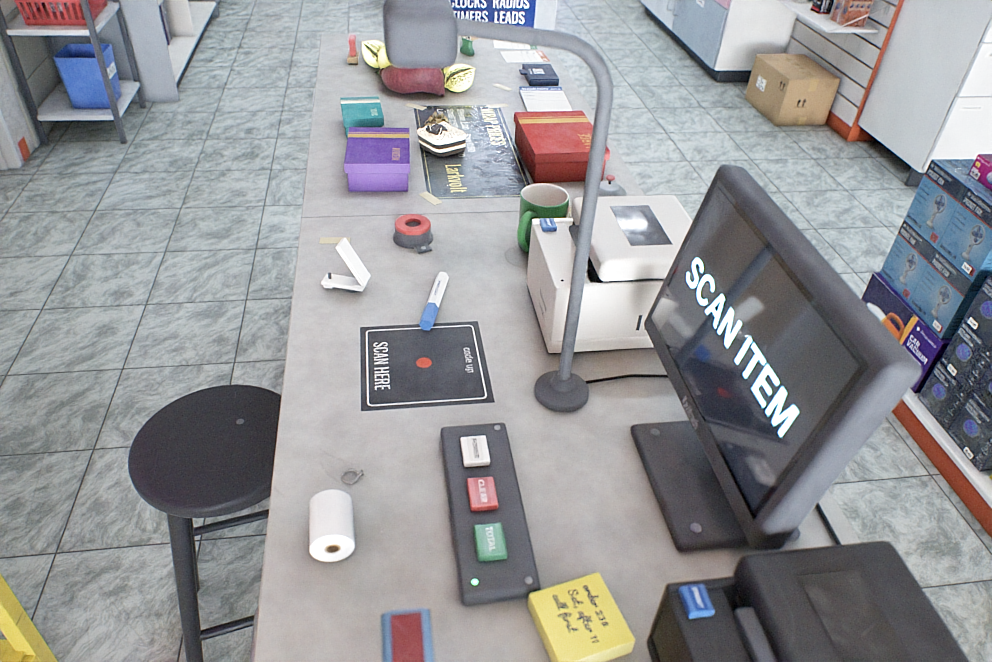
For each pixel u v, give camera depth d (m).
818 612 0.578
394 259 1.190
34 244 2.796
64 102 3.485
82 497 1.907
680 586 0.632
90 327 2.435
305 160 3.449
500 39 0.702
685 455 0.872
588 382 0.974
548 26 3.151
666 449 0.878
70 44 3.425
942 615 1.766
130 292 2.593
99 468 1.983
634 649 0.696
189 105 3.872
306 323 1.051
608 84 0.702
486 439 0.871
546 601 0.706
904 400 2.229
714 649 0.593
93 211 3.002
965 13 3.133
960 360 2.046
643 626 0.715
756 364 0.676
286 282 2.687
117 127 3.437
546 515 0.811
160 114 3.767
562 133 1.452
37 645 1.454
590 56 0.689
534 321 1.081
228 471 1.219
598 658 0.675
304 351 1.004
